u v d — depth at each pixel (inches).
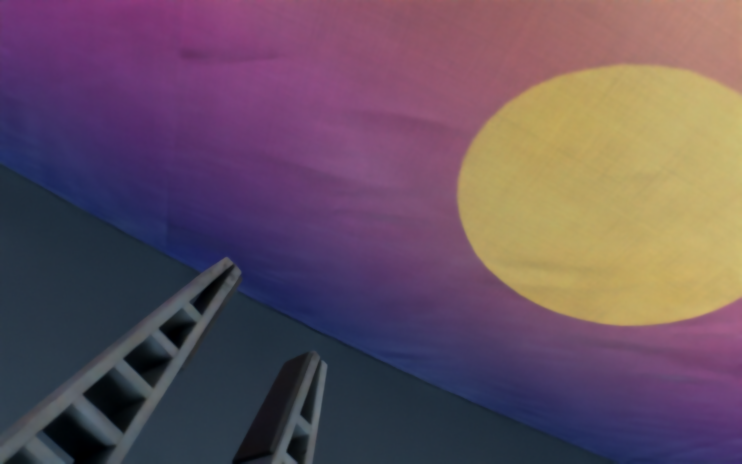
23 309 17.39
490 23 10.34
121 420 2.92
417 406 19.80
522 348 17.15
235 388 18.25
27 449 2.26
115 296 18.79
